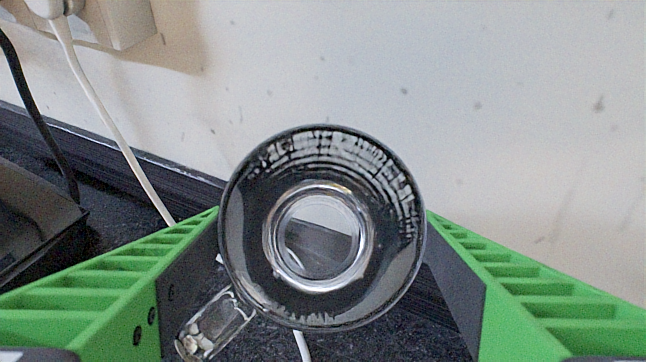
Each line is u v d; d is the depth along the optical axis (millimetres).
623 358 79
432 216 183
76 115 453
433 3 221
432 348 344
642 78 198
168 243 148
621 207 238
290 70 289
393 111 270
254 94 317
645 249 246
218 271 404
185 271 136
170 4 303
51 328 91
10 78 472
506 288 115
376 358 339
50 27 323
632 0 183
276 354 342
